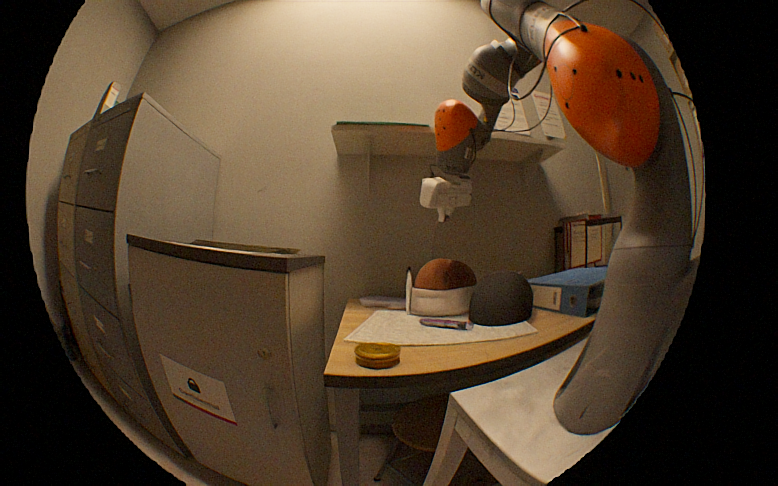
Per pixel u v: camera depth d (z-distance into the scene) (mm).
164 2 1088
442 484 180
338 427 312
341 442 302
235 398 365
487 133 703
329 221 1077
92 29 422
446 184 708
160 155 658
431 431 418
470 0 1414
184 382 360
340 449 296
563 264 955
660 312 53
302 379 461
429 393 910
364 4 1358
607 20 932
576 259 904
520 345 343
